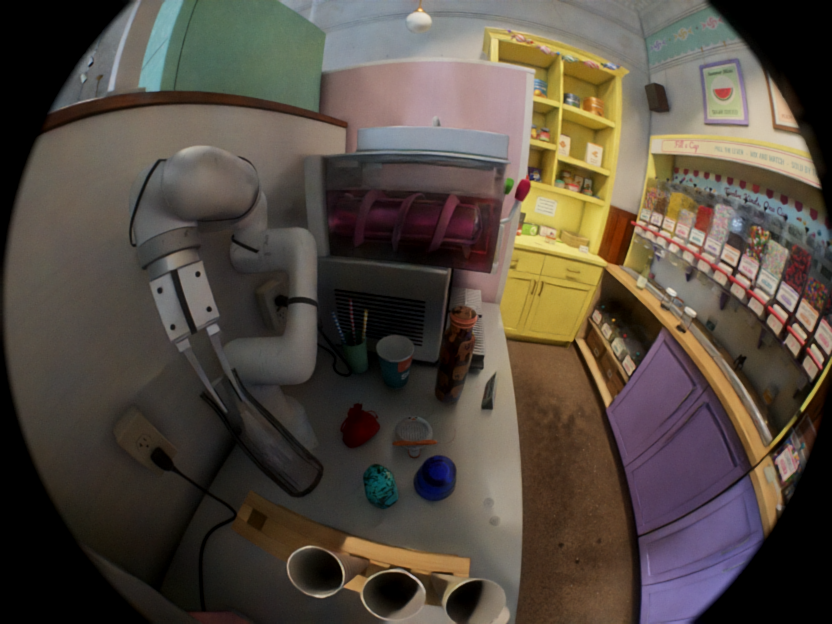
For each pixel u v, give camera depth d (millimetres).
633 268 1492
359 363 619
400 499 360
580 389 1542
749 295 321
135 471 127
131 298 182
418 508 345
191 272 165
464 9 966
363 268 555
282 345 313
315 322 362
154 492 149
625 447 916
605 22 610
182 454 254
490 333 837
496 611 60
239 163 186
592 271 1552
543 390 1560
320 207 495
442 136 392
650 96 832
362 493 363
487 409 559
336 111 717
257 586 137
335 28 1162
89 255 92
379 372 654
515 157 717
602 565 433
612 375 1433
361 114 718
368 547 199
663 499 451
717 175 522
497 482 390
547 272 1644
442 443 476
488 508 341
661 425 694
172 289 147
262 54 325
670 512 359
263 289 507
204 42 143
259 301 510
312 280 365
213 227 223
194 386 321
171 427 245
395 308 596
